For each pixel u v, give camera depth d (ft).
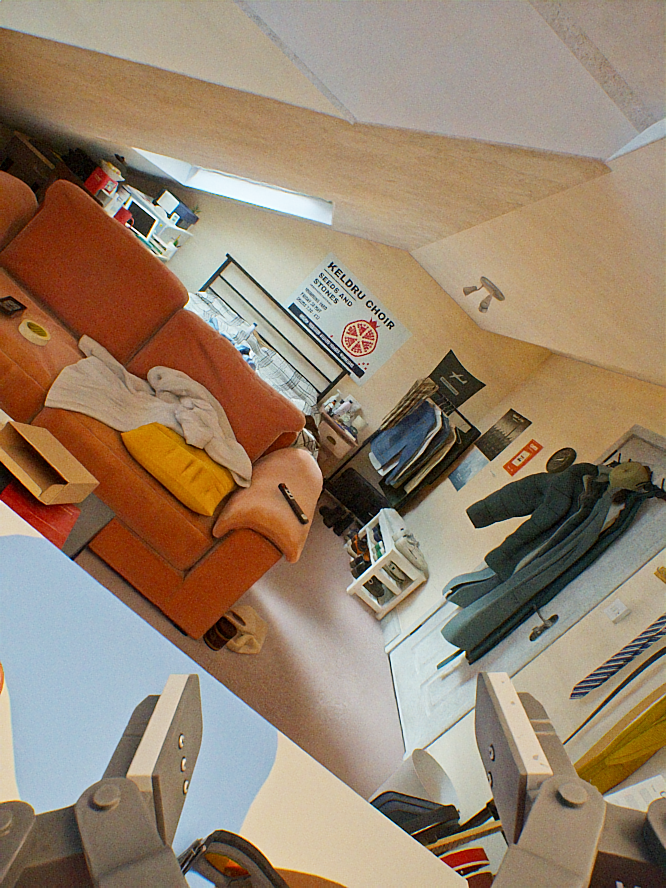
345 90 5.473
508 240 8.560
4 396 6.926
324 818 2.661
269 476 8.255
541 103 4.736
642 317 6.808
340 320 17.182
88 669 2.293
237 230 16.579
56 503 4.877
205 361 8.803
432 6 4.646
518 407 16.449
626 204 5.069
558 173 5.481
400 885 2.693
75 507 5.196
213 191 15.221
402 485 17.271
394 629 12.795
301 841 2.445
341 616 12.056
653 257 5.439
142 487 7.103
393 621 13.096
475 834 5.857
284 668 8.931
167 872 0.304
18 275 8.412
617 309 7.253
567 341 10.475
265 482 7.979
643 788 4.212
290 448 9.616
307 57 5.434
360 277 16.901
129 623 2.678
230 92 5.722
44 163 11.649
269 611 9.932
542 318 10.603
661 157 4.148
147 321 8.698
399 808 6.059
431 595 12.728
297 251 16.722
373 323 17.209
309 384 16.976
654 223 4.945
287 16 5.264
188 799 2.179
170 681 0.493
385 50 5.054
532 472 13.212
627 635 7.945
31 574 2.445
